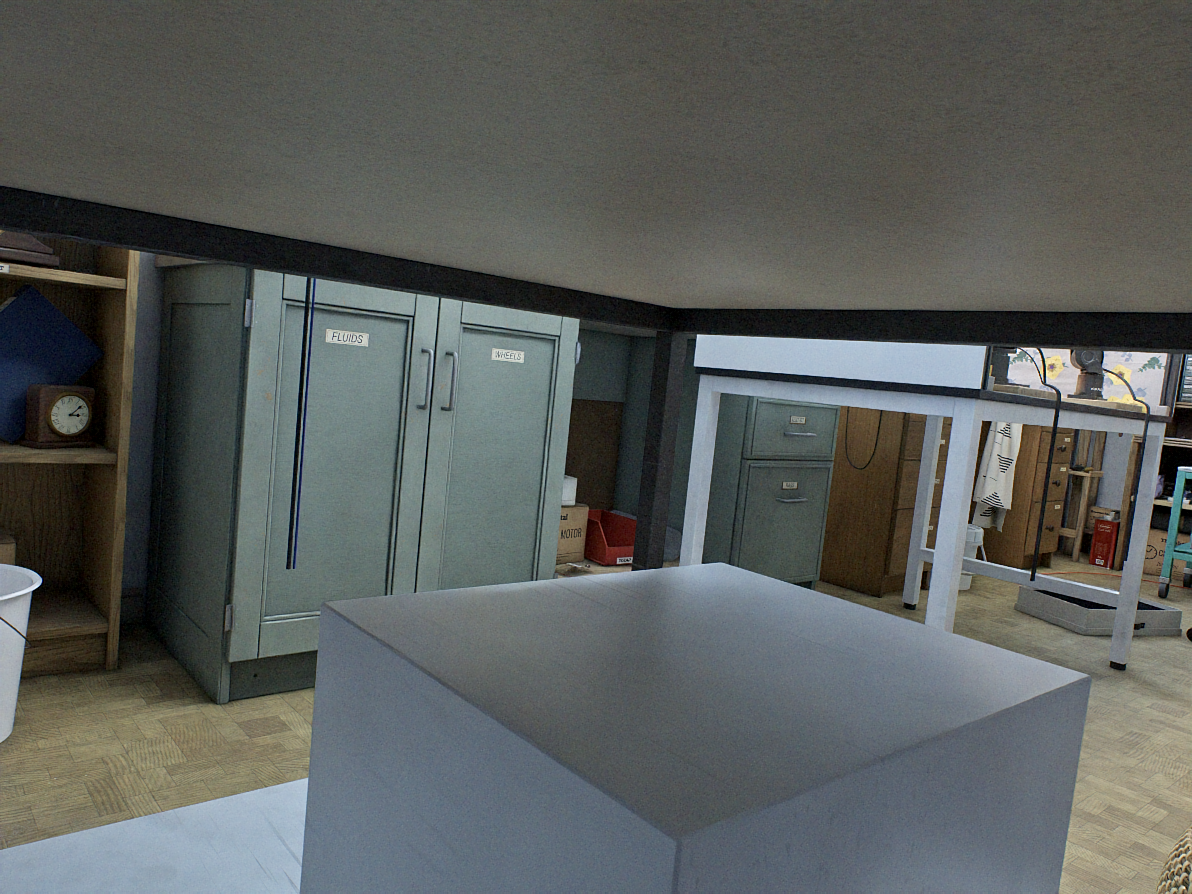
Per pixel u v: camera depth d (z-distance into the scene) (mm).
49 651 1707
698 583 707
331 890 529
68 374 1776
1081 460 4535
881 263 652
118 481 1729
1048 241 510
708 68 287
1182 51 238
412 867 453
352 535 1780
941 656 568
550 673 463
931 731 435
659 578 711
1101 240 492
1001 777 485
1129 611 2490
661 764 366
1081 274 611
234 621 1632
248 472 1613
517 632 528
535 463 2068
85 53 338
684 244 656
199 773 1387
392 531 1833
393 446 1815
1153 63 248
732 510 2604
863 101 304
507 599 600
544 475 2082
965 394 1637
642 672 479
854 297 884
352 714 512
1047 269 605
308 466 1699
